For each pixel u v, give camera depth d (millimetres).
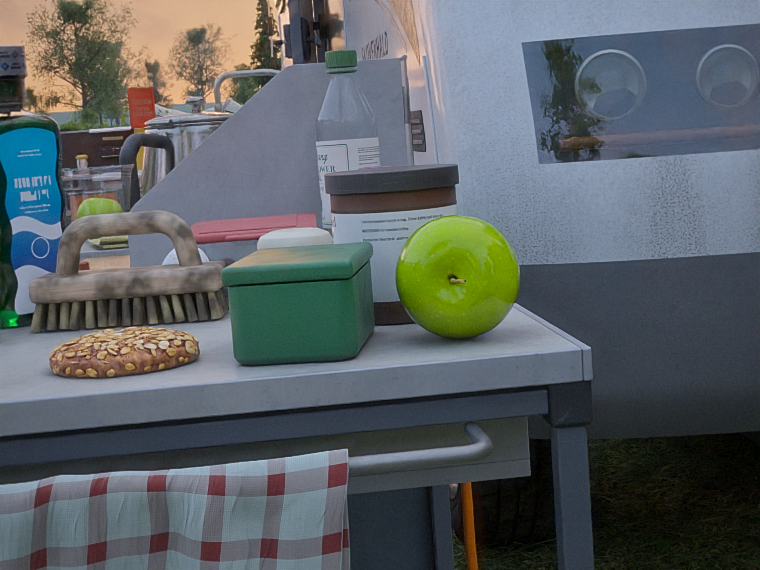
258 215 1375
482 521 2755
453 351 799
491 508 2723
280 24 8612
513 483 2688
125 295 1006
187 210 1364
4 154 1039
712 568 2654
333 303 785
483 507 2716
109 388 761
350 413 773
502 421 862
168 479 703
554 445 796
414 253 817
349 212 923
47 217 1068
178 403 754
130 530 706
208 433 765
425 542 1433
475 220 827
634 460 3484
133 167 1413
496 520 2759
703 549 2771
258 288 788
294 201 1379
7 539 691
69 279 1006
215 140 1360
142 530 707
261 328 791
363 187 910
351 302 790
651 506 3074
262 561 717
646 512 3026
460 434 860
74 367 800
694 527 2882
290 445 848
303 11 4155
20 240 1051
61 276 1014
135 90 8249
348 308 788
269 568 716
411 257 818
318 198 1383
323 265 781
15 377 822
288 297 787
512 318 912
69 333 1001
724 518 2902
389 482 858
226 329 961
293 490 709
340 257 799
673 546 2804
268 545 716
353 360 794
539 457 2678
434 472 861
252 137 1365
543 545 2784
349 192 917
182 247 1017
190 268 1006
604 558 2730
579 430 788
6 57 1045
